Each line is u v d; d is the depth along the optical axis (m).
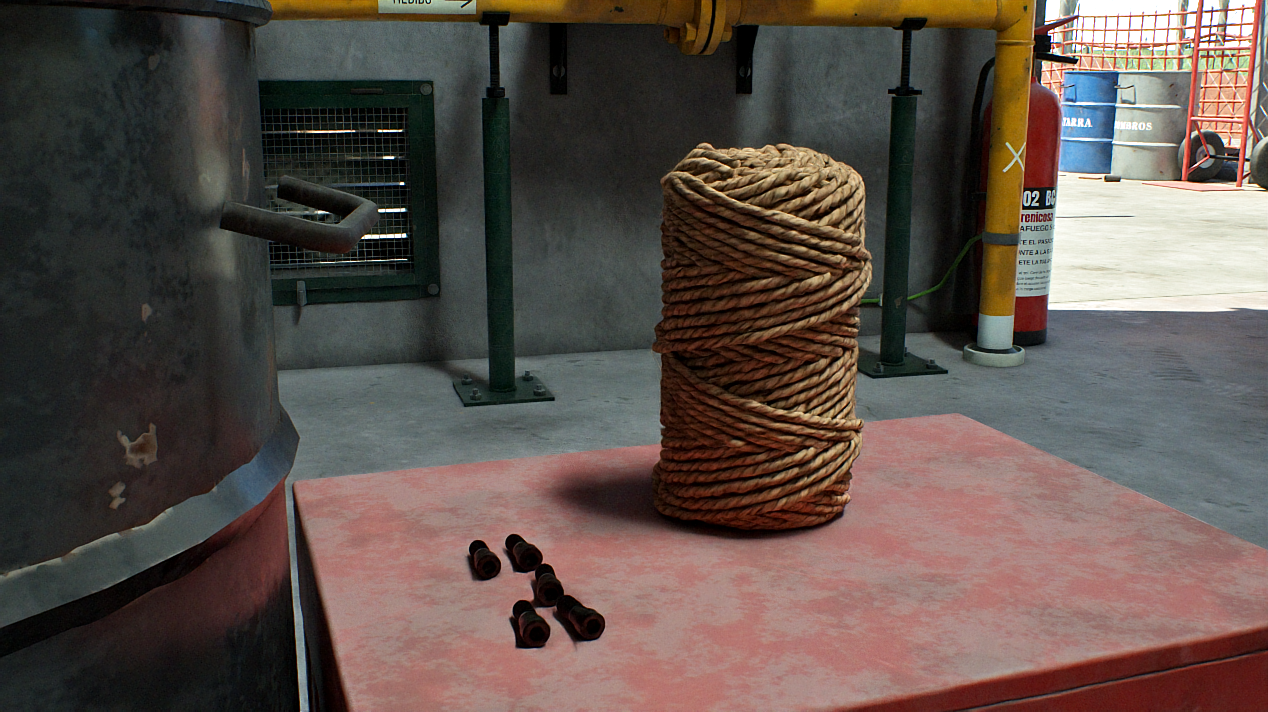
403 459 1.616
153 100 0.360
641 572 0.514
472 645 0.448
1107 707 0.446
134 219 0.356
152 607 0.376
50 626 0.341
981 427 0.726
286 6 1.720
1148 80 5.846
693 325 0.540
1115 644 0.448
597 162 2.169
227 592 0.414
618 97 2.154
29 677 0.340
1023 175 2.093
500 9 1.799
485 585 0.501
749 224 0.516
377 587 0.498
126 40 0.348
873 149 2.303
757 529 0.563
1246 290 2.895
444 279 2.142
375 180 2.263
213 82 0.393
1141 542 0.546
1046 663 0.434
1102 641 0.451
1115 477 1.544
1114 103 6.248
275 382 0.474
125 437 0.360
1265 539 1.336
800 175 0.522
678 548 0.540
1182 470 1.571
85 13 0.333
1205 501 1.456
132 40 0.350
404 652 0.442
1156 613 0.474
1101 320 2.536
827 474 0.551
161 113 0.364
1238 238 3.827
